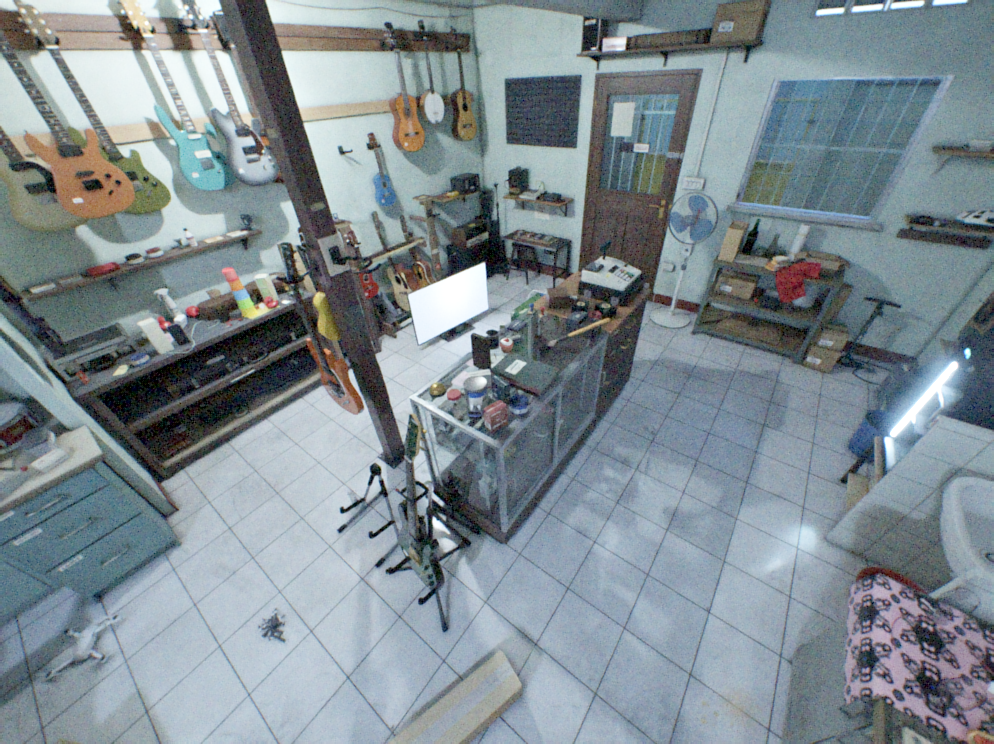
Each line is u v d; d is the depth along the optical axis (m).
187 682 1.674
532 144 4.121
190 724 1.560
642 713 1.534
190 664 1.727
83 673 1.712
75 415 1.835
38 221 1.989
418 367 3.466
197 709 1.598
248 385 3.199
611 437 2.707
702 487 2.353
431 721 1.419
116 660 1.749
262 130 2.646
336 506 2.356
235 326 2.592
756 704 1.538
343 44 2.954
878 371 3.152
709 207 3.449
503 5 3.598
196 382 2.563
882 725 0.906
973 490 1.398
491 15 3.710
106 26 2.007
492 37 3.814
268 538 2.205
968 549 1.199
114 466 2.033
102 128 2.049
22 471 1.636
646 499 2.305
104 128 2.055
